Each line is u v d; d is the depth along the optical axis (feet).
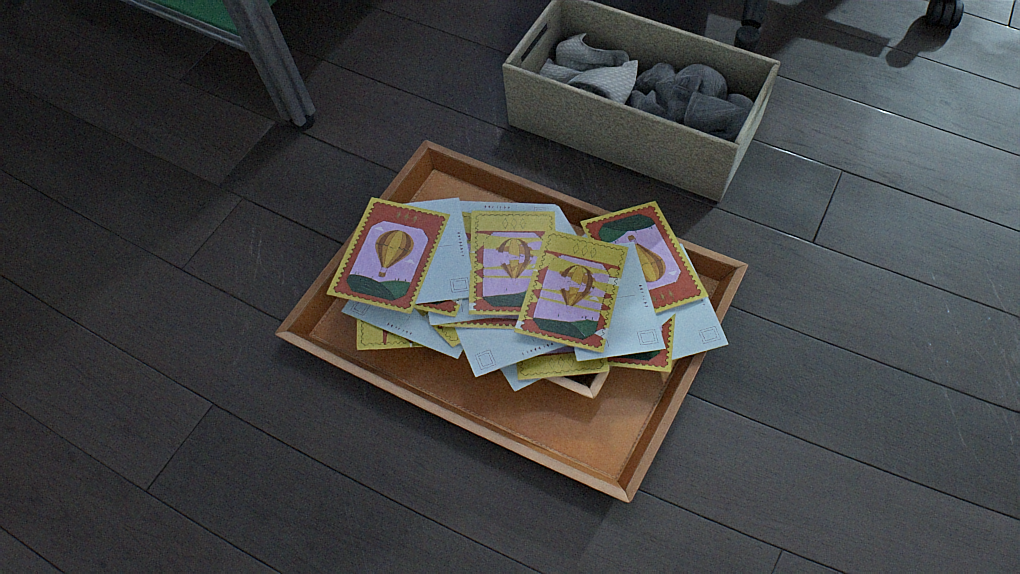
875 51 4.212
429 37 4.354
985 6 4.385
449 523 2.877
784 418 3.080
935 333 3.264
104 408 3.155
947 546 2.736
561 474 2.981
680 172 3.638
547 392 3.159
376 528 2.868
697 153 3.462
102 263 3.570
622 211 3.444
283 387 3.214
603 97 3.485
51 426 3.103
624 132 3.586
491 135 3.957
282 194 3.781
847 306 3.359
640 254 3.319
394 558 2.799
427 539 2.841
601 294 3.188
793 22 4.351
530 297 3.157
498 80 4.162
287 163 3.887
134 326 3.381
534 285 3.192
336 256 3.435
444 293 3.177
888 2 4.422
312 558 2.799
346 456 3.038
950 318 3.301
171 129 4.025
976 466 2.914
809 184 3.735
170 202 3.764
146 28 4.454
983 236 3.531
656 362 3.060
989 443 2.965
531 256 3.294
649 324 3.122
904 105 3.993
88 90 4.192
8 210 3.746
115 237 3.652
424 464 3.016
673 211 3.673
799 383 3.165
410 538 2.844
